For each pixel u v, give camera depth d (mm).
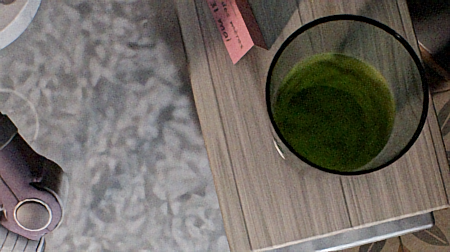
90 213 956
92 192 958
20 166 632
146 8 980
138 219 961
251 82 824
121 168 963
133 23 978
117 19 976
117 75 971
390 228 990
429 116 840
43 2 968
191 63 820
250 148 819
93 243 953
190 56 820
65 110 962
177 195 968
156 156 968
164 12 982
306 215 820
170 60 979
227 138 818
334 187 825
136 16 979
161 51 978
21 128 955
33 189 635
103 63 970
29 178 635
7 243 661
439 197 835
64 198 659
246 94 823
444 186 836
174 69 978
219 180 814
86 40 970
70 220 953
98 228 955
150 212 963
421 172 835
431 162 837
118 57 973
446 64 1471
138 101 971
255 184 817
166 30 981
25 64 961
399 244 1742
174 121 974
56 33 967
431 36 1471
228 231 811
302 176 822
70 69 966
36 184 638
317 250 980
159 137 971
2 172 628
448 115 1774
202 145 975
